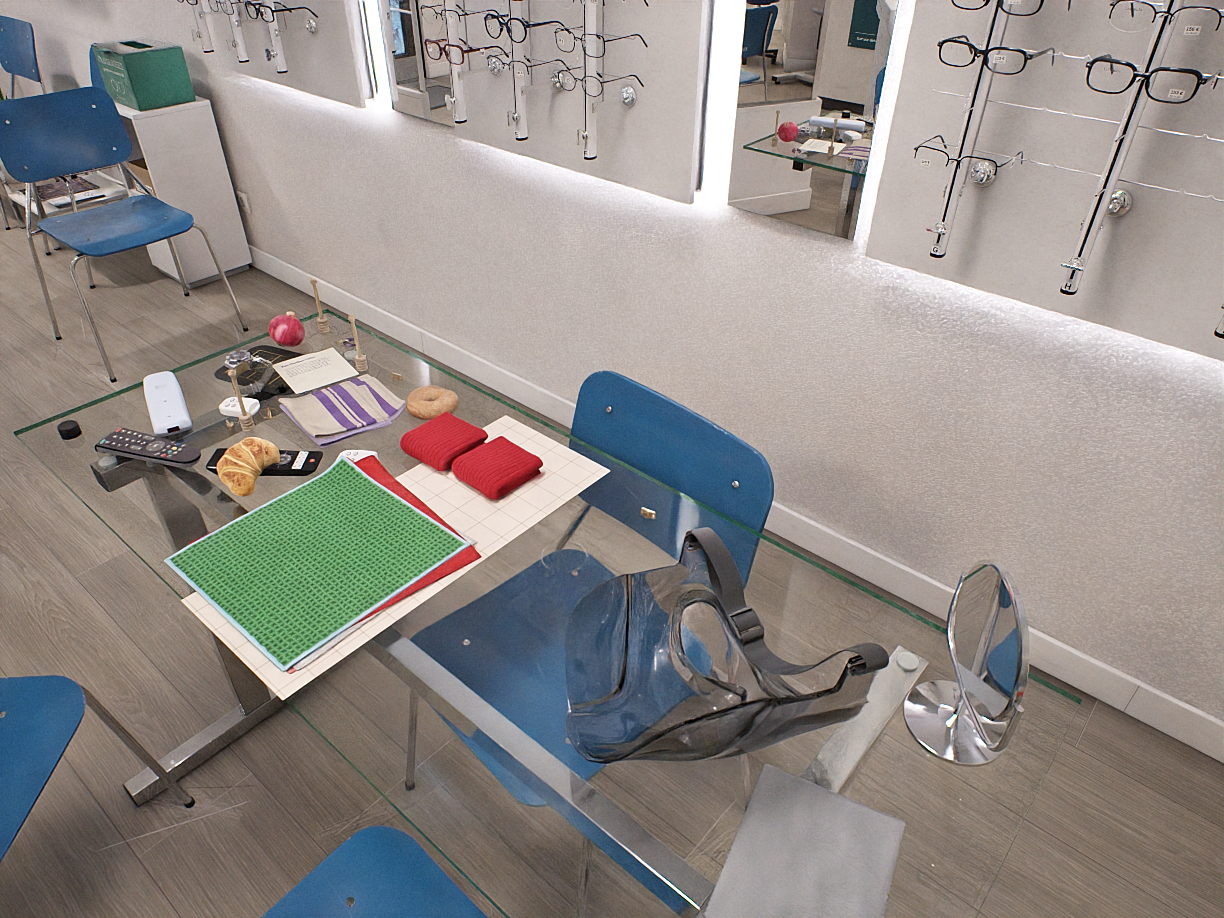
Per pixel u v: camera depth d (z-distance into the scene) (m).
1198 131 1.222
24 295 3.427
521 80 1.870
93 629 1.995
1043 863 1.559
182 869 1.535
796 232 1.838
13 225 4.035
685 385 2.279
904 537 2.025
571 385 2.607
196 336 3.162
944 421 1.811
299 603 1.054
